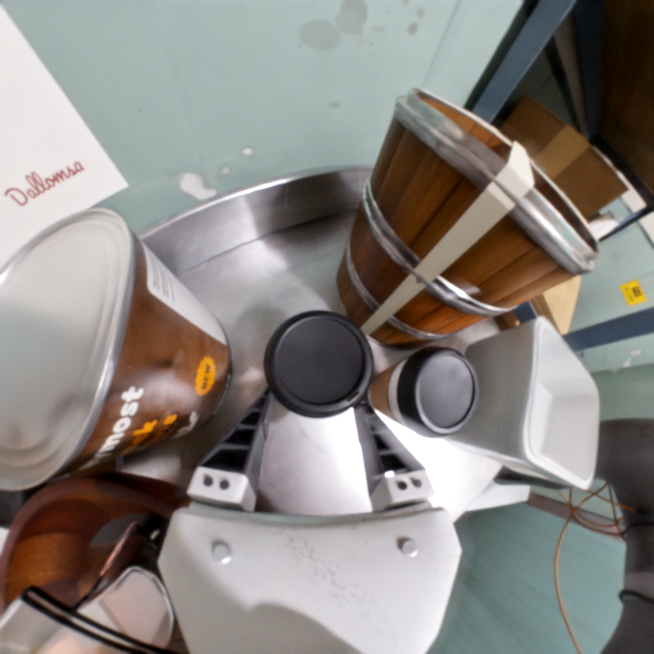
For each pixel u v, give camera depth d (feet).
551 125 0.407
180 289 0.362
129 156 0.275
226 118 0.350
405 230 0.317
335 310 0.759
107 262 0.185
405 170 0.248
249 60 0.233
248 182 0.607
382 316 0.552
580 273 0.185
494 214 0.181
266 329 0.691
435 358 0.377
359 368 0.350
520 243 0.191
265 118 0.407
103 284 0.175
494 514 2.063
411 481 0.225
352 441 0.632
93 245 0.185
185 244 0.579
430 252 0.298
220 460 0.247
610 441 0.514
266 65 0.260
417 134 0.190
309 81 0.343
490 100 0.446
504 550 1.421
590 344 0.565
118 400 0.166
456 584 1.354
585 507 1.145
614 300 2.060
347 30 0.226
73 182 0.215
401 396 0.379
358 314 0.668
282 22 0.177
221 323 0.660
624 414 1.547
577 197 0.488
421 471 0.240
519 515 1.742
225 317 0.674
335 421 0.643
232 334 0.662
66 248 0.170
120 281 0.184
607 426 0.583
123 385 0.173
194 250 0.631
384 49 0.290
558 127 0.390
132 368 0.188
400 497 0.203
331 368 0.344
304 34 0.215
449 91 0.471
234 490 0.184
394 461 0.299
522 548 1.285
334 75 0.345
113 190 0.309
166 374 0.268
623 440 0.449
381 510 0.209
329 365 0.345
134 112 0.202
